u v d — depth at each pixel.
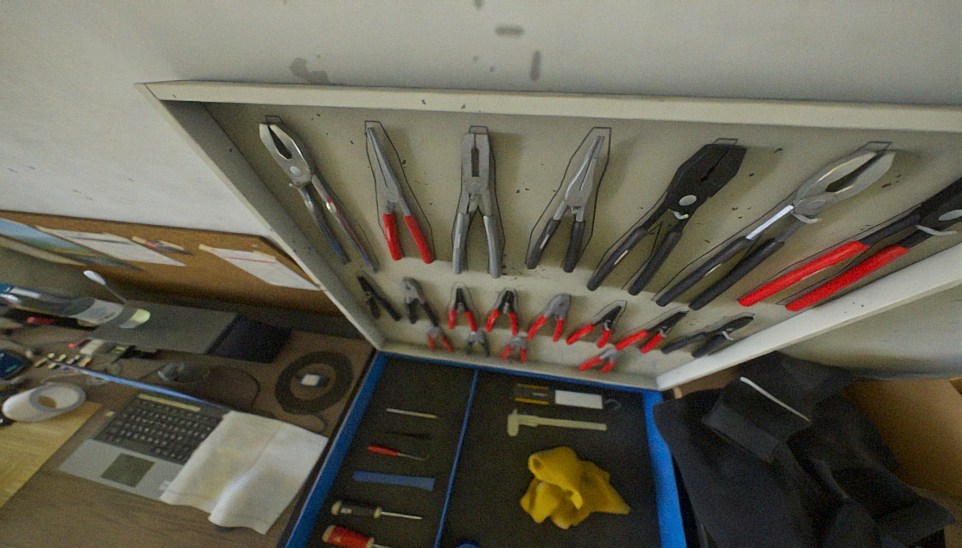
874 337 0.517
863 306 0.298
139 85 0.204
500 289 0.424
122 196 0.431
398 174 0.271
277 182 0.305
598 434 0.652
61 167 0.380
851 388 0.692
